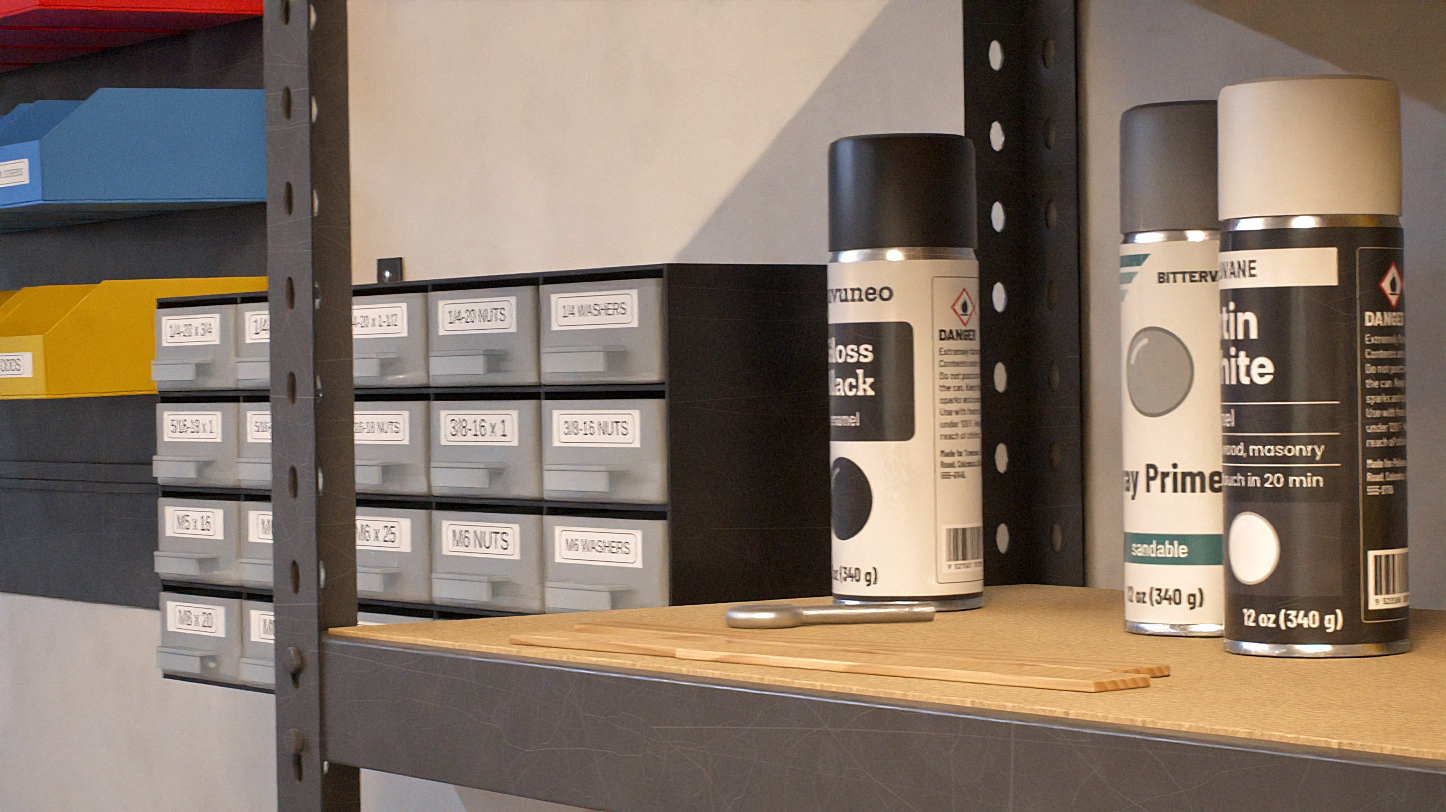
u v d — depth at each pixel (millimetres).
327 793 1356
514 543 1676
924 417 1371
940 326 1373
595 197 1894
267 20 1339
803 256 1730
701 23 1803
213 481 2008
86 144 2123
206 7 2172
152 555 2379
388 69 2090
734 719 1080
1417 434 1378
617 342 1684
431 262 2050
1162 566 1226
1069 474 1550
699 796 1098
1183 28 1490
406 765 1260
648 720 1122
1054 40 1554
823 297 1620
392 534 1780
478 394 1767
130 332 2140
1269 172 1127
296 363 1324
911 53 1652
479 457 1734
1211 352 1218
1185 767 904
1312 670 1079
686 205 1818
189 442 2038
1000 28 1564
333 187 1358
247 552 1936
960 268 1379
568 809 1930
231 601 2054
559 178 1925
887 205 1371
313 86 1353
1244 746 886
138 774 2414
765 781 1067
